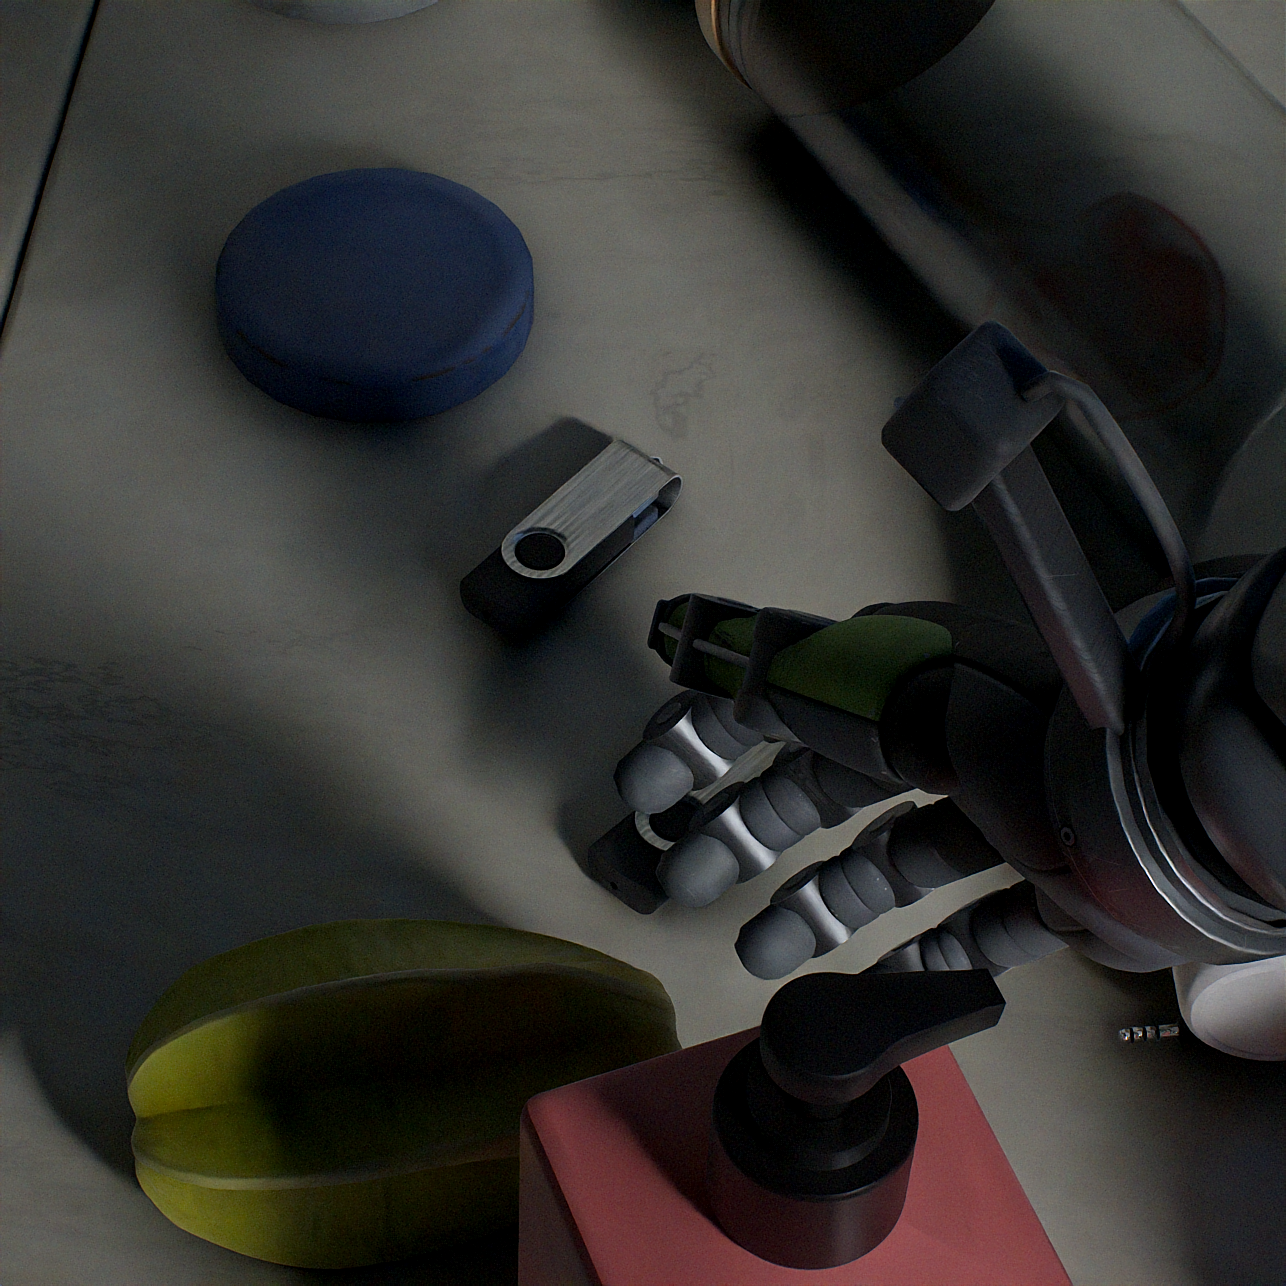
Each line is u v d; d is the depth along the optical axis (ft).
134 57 3.160
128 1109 2.401
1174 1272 2.343
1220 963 1.891
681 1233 1.862
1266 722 1.751
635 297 2.967
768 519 2.799
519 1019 2.246
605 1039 2.259
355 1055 2.227
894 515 2.807
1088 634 1.793
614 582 2.747
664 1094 1.928
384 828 2.575
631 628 2.716
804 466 2.840
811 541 2.785
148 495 2.793
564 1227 1.892
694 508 2.804
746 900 2.543
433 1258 2.331
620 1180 1.890
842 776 2.304
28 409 2.853
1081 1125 2.421
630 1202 1.880
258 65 3.158
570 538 2.720
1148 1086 2.445
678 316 2.954
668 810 2.545
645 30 3.210
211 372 2.889
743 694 2.136
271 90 3.135
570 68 3.169
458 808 2.590
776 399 2.891
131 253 2.983
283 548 2.759
